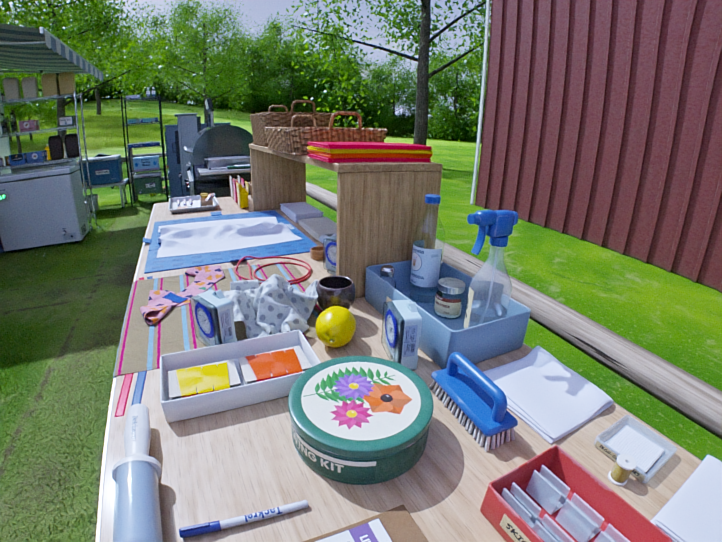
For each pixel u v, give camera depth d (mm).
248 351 662
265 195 1784
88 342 1973
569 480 403
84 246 3617
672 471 412
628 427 492
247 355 664
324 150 832
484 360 680
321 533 365
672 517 329
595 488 368
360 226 854
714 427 512
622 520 333
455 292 795
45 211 3421
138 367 617
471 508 395
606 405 549
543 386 596
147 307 796
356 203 829
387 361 565
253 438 491
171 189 4409
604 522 354
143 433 434
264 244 1285
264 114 1327
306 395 489
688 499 347
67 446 1257
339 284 843
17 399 1449
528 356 668
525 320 692
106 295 2565
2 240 3280
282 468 447
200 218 1626
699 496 348
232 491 407
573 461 397
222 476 427
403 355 632
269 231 1408
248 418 527
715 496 346
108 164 5110
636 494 387
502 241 652
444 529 371
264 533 360
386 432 431
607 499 352
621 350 696
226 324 646
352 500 407
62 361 1775
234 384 562
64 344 1927
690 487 362
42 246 3581
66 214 3541
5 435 1242
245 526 365
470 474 443
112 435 465
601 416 530
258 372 589
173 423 503
